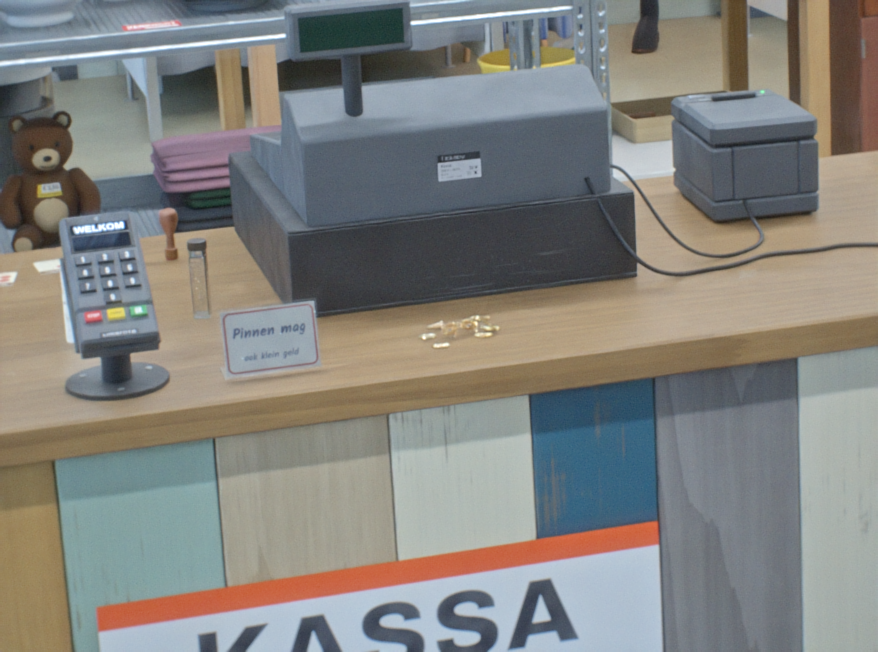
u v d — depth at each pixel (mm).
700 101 3039
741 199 2930
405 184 2647
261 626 2491
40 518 2406
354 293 2649
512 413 2511
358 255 2639
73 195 4287
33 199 4256
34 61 4011
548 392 2518
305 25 2597
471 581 2542
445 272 2671
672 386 2555
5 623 2422
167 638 2467
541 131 2674
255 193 2814
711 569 2619
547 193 2693
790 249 2809
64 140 4251
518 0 4205
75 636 2445
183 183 4232
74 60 4027
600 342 2504
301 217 2660
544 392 2476
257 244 2846
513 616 2564
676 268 2757
